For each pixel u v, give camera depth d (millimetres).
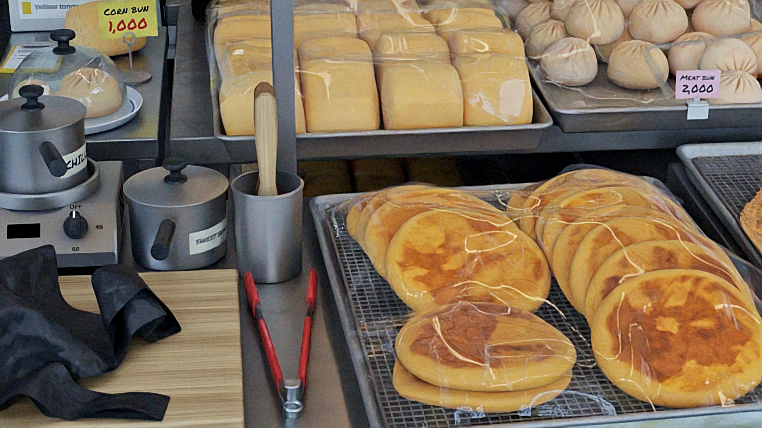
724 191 1782
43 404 1341
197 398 1391
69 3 2253
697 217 1821
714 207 1774
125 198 1913
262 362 1495
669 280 1436
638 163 3109
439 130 1795
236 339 1493
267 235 1625
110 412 1365
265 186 1617
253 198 1607
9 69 2093
